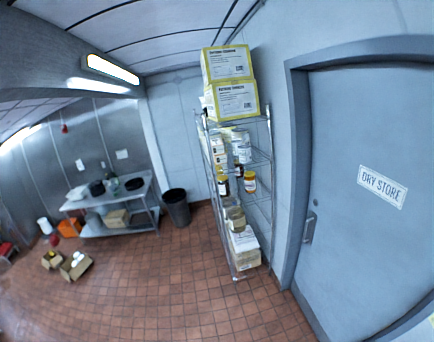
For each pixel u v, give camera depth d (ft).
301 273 4.041
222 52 3.082
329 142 2.501
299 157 3.061
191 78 8.592
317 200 3.125
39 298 3.635
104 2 1.452
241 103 3.498
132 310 4.644
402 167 1.184
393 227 1.313
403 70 0.839
